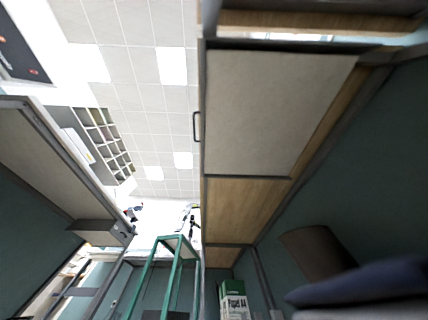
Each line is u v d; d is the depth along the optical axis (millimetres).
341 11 311
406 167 348
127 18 1682
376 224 406
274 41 247
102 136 1294
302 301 167
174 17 1672
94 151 1234
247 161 450
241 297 996
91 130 1231
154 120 2554
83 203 1038
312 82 298
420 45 300
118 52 1901
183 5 1606
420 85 329
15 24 508
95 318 1752
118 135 1542
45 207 1026
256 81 298
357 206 458
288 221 833
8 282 843
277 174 489
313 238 444
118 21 1700
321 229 461
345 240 494
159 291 2030
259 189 759
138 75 2079
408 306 85
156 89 2204
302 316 170
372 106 424
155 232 2988
